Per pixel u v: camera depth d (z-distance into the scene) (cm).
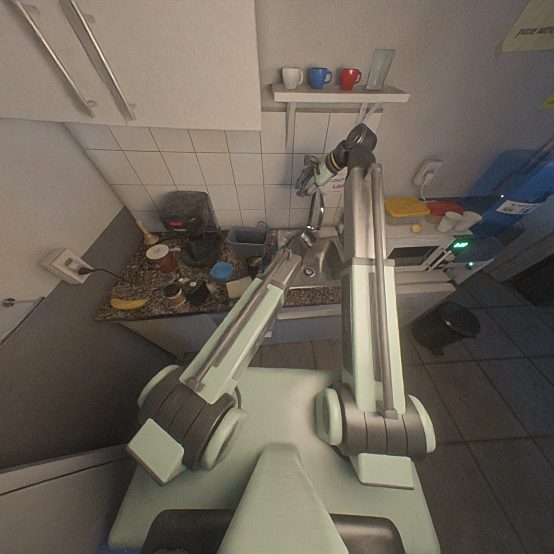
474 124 89.2
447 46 69.5
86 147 81.8
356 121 82.3
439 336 147.0
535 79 79.8
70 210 75.5
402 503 37.7
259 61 67.1
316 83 63.6
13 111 50.9
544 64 76.8
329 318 116.4
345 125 83.0
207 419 30.5
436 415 134.5
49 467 32.1
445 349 163.3
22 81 47.1
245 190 101.7
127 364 99.2
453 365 155.5
